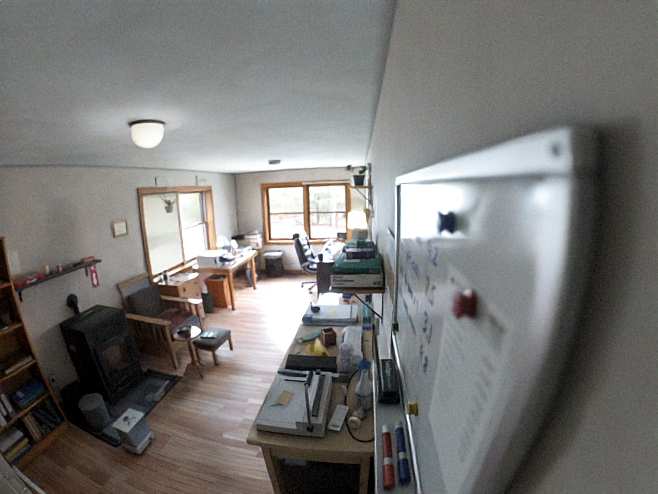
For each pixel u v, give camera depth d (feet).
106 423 5.470
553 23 0.288
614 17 0.167
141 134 4.208
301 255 16.484
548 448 0.311
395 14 1.789
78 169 7.019
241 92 3.625
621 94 0.202
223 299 14.559
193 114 4.367
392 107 2.558
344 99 4.273
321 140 8.191
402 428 1.343
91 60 1.812
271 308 14.587
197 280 12.717
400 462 1.103
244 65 2.750
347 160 14.557
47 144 3.934
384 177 3.907
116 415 5.955
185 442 5.622
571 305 0.300
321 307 7.667
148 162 9.282
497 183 0.531
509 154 0.433
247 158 11.519
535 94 0.396
